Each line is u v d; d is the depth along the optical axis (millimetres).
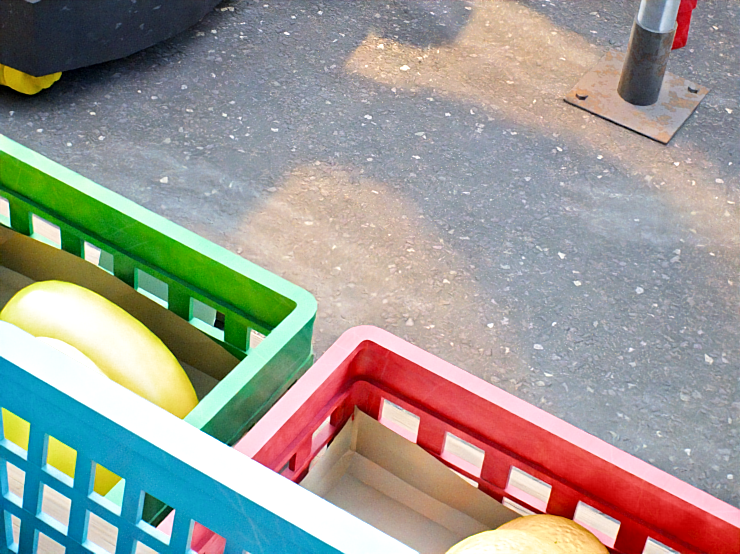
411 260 1749
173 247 774
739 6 2248
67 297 764
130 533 377
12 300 771
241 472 356
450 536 765
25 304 761
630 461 690
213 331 805
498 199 1848
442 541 762
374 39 2081
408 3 2158
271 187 1821
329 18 2108
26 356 376
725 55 2144
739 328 1720
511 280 1741
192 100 1933
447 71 2042
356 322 1664
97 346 747
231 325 790
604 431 1580
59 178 796
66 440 376
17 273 865
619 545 721
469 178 1873
